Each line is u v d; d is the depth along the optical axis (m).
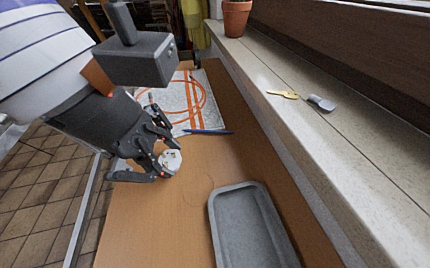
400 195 0.105
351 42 0.180
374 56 0.160
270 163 0.265
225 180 0.244
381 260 0.087
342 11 0.183
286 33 0.288
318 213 0.202
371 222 0.094
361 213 0.098
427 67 0.126
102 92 0.105
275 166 0.261
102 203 0.955
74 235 0.729
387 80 0.153
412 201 0.103
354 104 0.180
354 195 0.106
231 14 0.335
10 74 0.070
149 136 0.187
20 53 0.069
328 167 0.121
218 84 0.462
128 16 0.069
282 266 0.169
